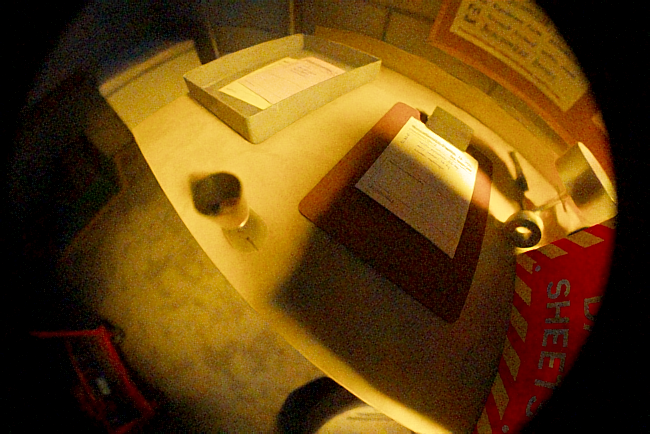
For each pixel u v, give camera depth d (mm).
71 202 885
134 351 725
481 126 317
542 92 181
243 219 135
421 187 220
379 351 142
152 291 912
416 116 296
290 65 359
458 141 263
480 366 125
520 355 104
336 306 162
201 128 266
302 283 171
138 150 1444
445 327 149
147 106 800
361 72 296
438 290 165
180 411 605
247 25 582
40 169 790
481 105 300
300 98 240
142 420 425
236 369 767
